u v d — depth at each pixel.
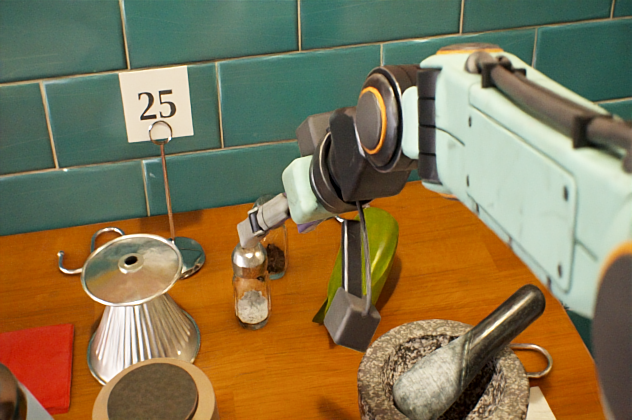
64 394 0.803
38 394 0.802
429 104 0.383
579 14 1.022
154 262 0.809
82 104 0.956
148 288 0.784
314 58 0.983
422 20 0.986
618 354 0.189
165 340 0.819
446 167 0.371
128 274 0.794
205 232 1.008
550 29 1.025
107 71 0.945
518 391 0.693
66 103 0.952
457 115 0.354
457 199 0.391
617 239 0.196
